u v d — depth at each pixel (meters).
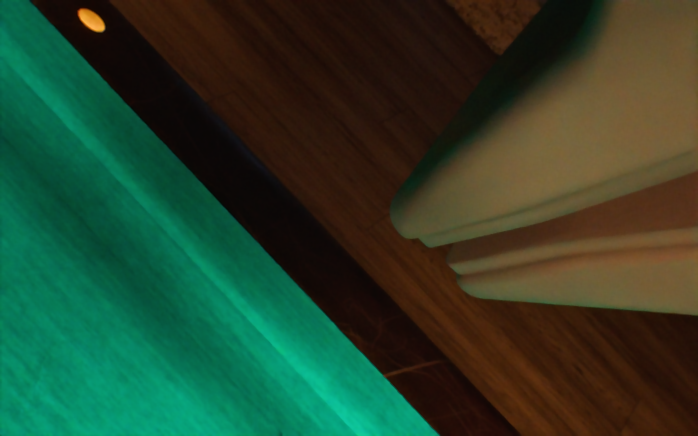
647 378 3.068
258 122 2.692
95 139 0.642
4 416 0.558
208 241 0.645
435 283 2.727
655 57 0.060
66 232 0.659
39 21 0.675
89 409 0.591
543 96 0.068
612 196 0.073
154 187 0.646
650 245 0.074
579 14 0.079
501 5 4.029
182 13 2.783
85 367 0.607
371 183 2.829
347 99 3.012
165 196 0.647
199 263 0.635
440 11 3.732
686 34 0.058
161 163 0.662
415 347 0.703
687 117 0.062
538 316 2.922
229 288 0.635
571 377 2.838
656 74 0.061
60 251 0.647
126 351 0.631
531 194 0.076
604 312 3.149
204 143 0.700
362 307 0.695
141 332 0.647
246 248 0.662
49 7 0.690
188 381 0.646
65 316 0.620
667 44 0.059
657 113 0.063
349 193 2.741
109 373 0.614
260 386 0.654
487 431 0.695
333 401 0.630
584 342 2.982
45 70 0.651
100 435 0.585
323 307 0.672
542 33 0.083
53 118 0.644
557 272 0.082
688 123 0.063
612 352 3.039
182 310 0.660
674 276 0.074
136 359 0.632
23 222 0.644
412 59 3.391
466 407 0.697
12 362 0.580
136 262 0.662
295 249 0.690
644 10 0.058
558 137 0.070
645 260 0.075
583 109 0.067
